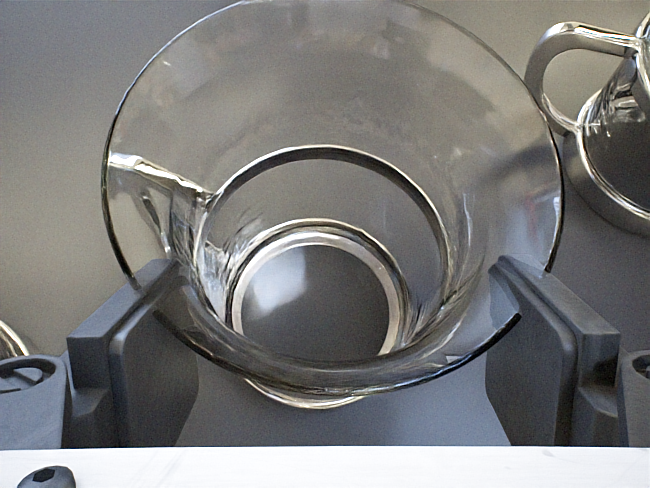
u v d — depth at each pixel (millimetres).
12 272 206
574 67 261
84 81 241
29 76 241
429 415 195
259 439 189
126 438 83
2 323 185
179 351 108
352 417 193
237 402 193
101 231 215
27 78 240
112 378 80
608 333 76
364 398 186
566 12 274
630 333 211
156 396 94
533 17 271
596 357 77
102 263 210
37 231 213
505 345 105
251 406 193
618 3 279
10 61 243
